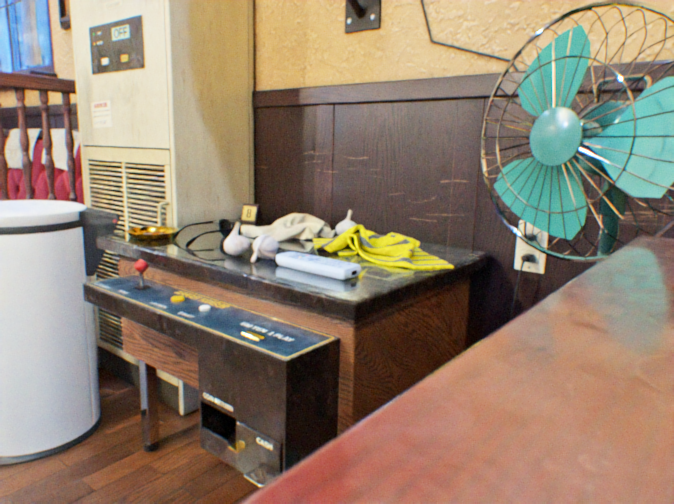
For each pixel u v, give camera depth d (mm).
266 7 1651
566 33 681
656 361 205
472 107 1256
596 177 1107
